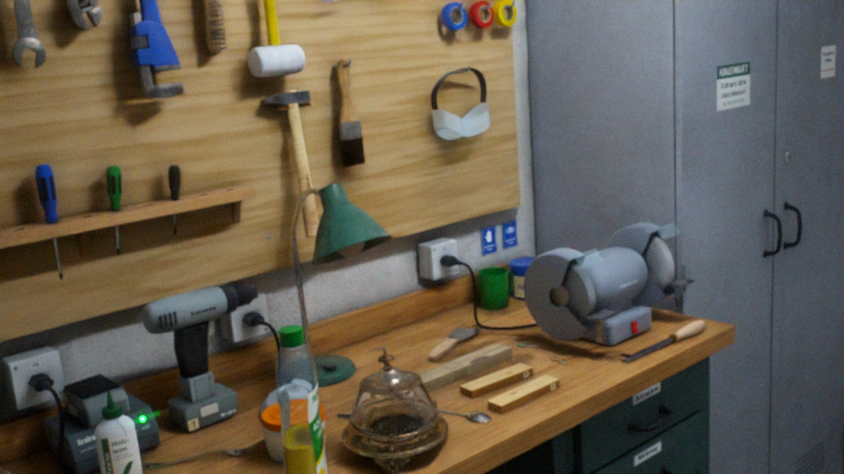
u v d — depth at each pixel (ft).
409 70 6.655
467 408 5.402
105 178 5.242
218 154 5.705
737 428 7.803
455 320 7.038
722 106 6.994
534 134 7.764
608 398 5.566
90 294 5.269
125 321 5.557
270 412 4.958
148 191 5.427
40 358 5.071
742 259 7.497
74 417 5.084
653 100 6.787
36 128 4.951
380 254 6.873
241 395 5.851
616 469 5.905
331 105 6.232
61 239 5.117
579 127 7.375
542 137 7.702
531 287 6.243
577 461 5.677
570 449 5.644
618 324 6.216
